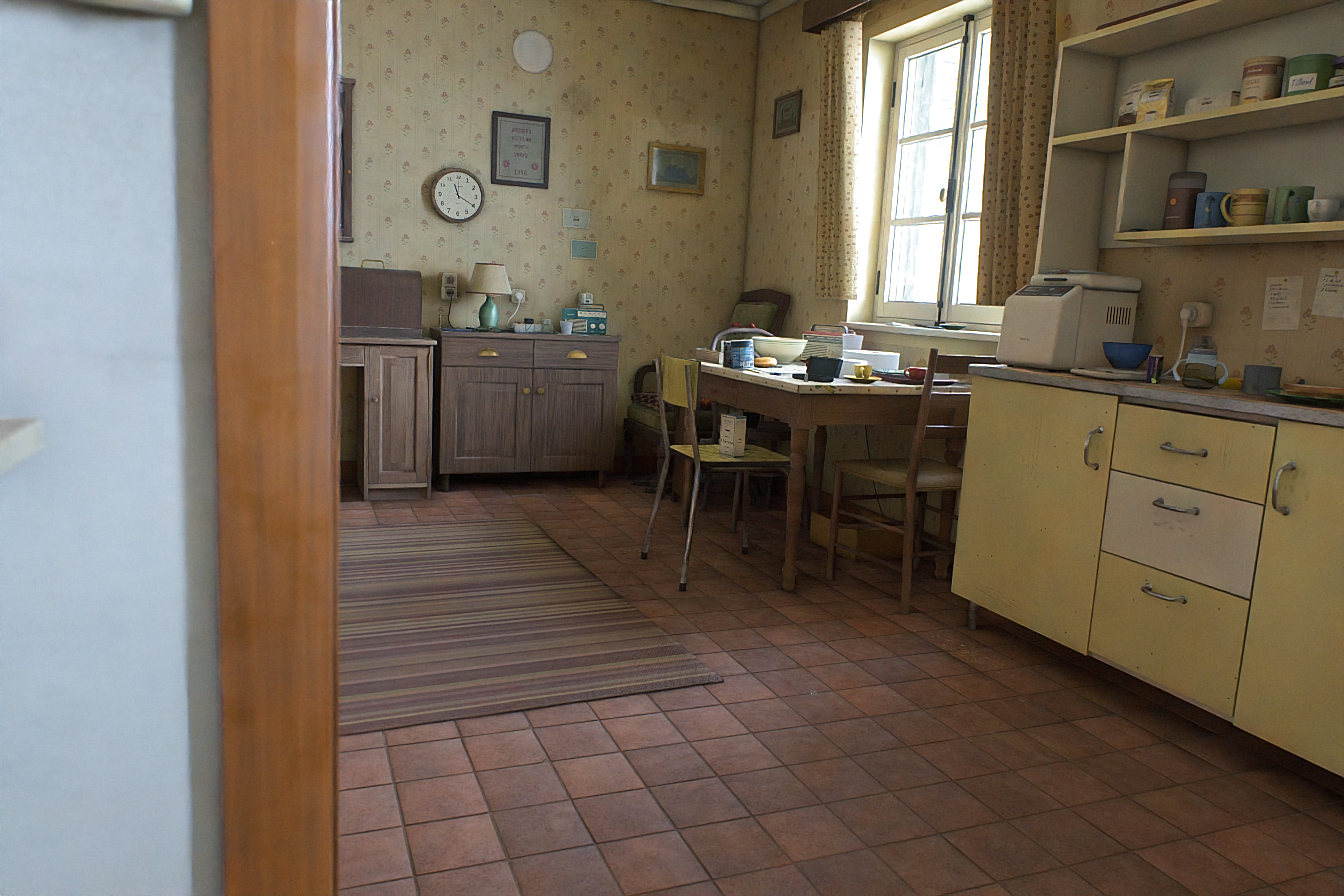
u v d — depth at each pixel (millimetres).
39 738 594
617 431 5321
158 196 572
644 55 5040
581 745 2147
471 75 4728
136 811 622
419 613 2930
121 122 558
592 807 1891
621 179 5100
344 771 1978
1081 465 2579
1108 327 2793
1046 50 3171
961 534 3039
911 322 4237
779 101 5044
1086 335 2767
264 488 606
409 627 2806
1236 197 2393
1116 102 3000
